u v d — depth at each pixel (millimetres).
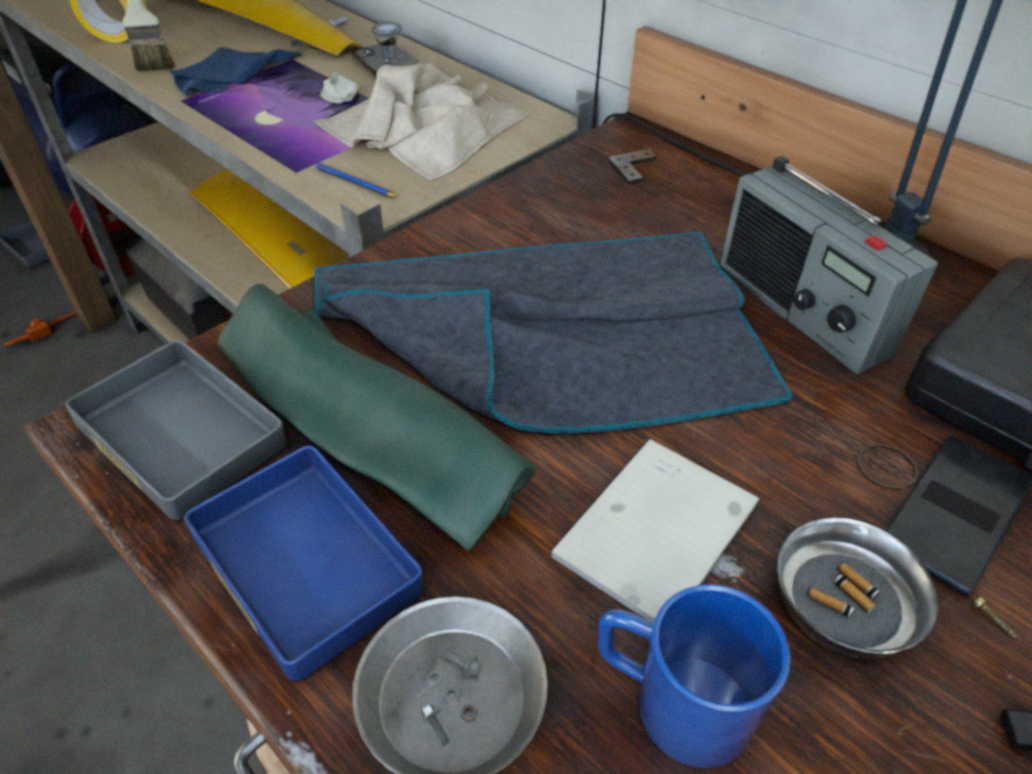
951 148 888
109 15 1502
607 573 634
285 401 743
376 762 543
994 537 660
